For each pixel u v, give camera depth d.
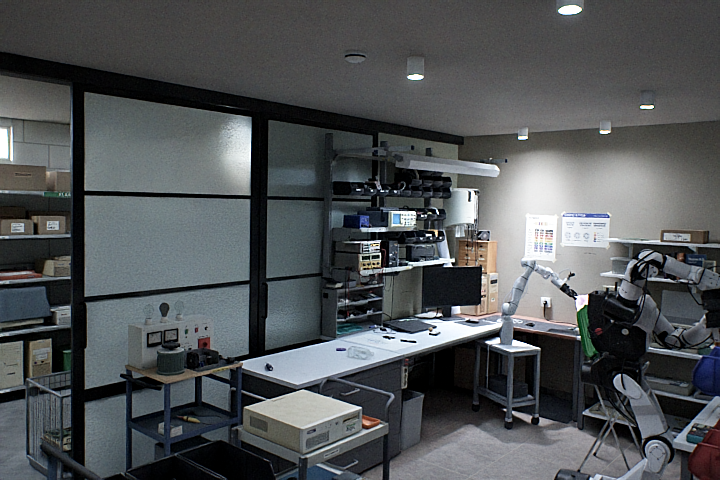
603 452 4.425
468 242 6.053
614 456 4.358
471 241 5.944
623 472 4.096
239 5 2.221
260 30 2.541
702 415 2.868
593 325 3.089
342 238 4.719
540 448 4.473
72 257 3.348
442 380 5.856
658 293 5.113
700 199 4.892
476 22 2.366
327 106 4.513
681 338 3.104
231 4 2.212
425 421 4.980
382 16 2.315
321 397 2.827
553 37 2.551
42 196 5.832
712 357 1.644
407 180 5.244
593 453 4.369
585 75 3.269
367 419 2.837
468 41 2.642
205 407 3.859
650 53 2.779
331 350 4.295
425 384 5.980
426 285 5.428
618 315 2.882
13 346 5.235
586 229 5.491
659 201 5.090
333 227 4.787
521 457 4.306
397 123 5.381
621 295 2.835
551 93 3.807
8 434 4.521
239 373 3.614
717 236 4.820
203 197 3.961
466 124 5.348
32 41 2.802
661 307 5.062
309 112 4.621
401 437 4.372
